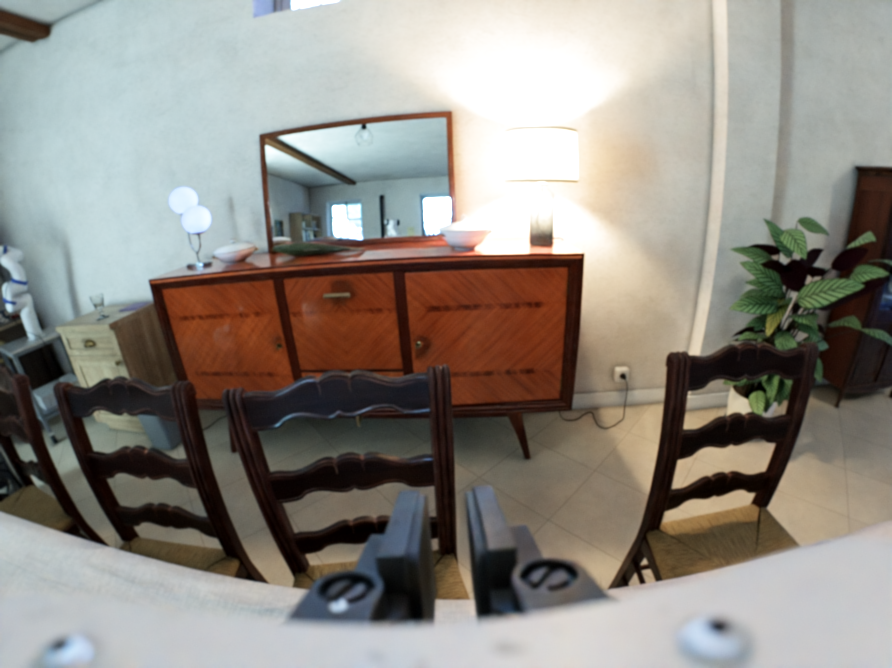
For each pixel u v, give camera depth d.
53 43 1.402
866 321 1.648
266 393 0.685
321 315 1.559
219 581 0.440
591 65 1.543
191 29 1.456
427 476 0.776
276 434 2.056
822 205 1.709
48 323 2.115
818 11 1.300
